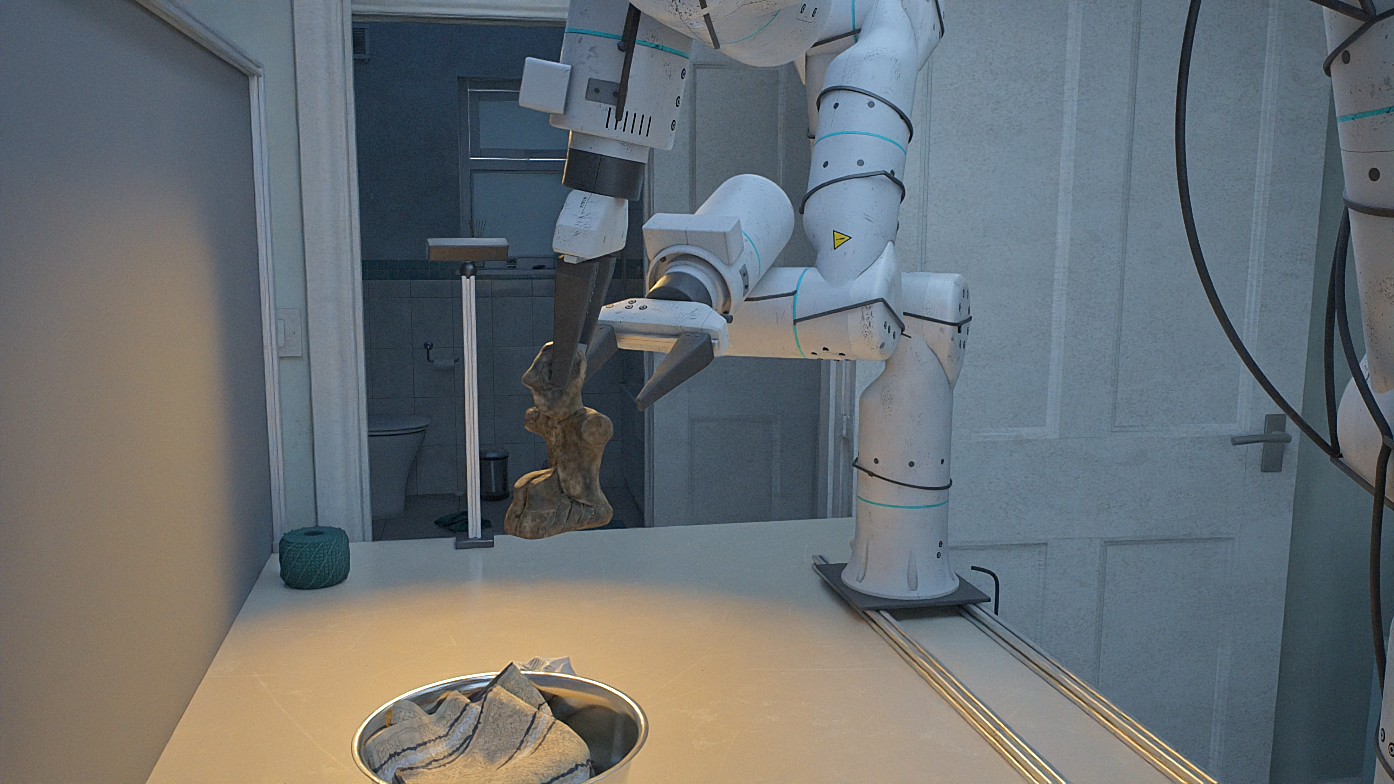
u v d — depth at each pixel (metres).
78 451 0.890
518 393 5.816
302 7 1.897
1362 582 2.481
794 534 1.882
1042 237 2.117
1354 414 0.726
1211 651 2.293
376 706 1.215
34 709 0.786
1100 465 2.189
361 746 0.901
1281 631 2.292
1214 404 2.211
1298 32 2.104
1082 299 2.133
